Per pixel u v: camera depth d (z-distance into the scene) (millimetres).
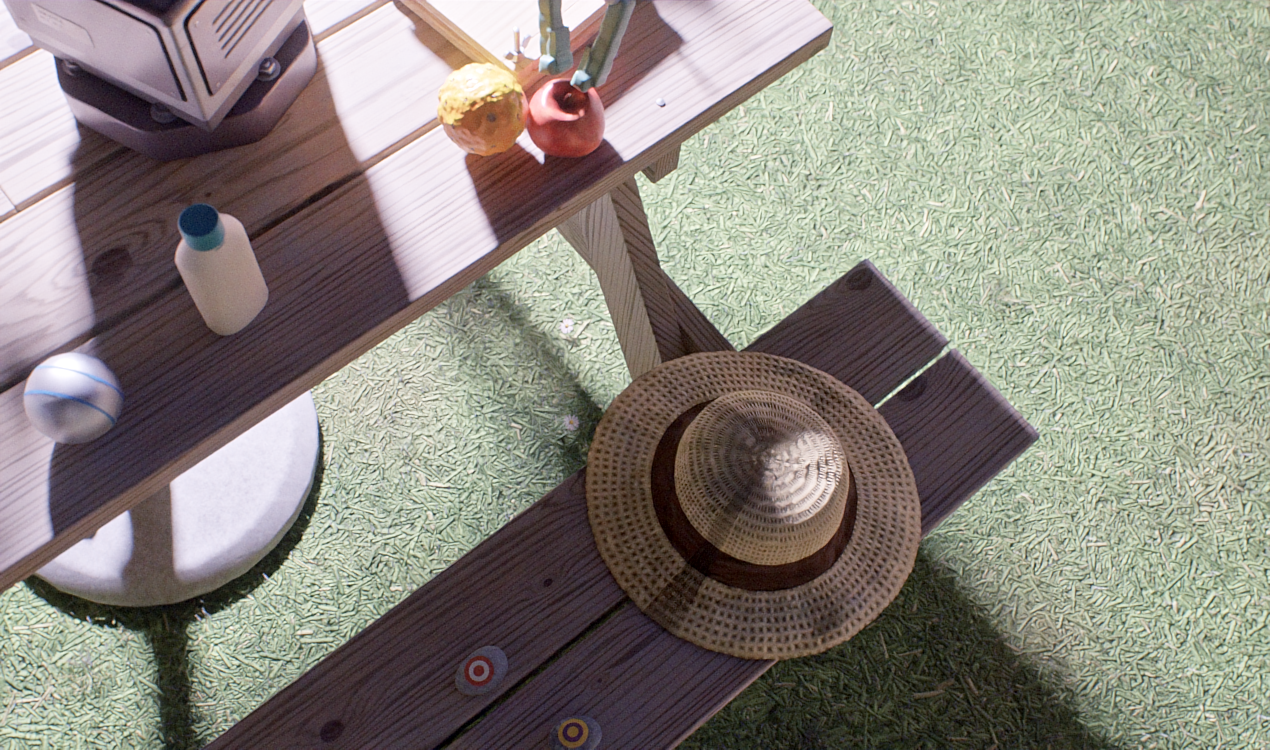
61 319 1157
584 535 1407
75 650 1746
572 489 1426
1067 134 2197
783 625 1371
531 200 1240
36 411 1060
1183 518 1940
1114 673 1840
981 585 1876
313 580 1807
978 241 2101
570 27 1272
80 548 1742
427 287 1196
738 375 1479
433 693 1330
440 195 1235
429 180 1241
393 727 1314
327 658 1335
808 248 2073
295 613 1779
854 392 1491
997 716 1804
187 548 1753
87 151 1225
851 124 2172
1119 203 2150
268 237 1204
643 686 1348
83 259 1181
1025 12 2292
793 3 1356
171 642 1759
